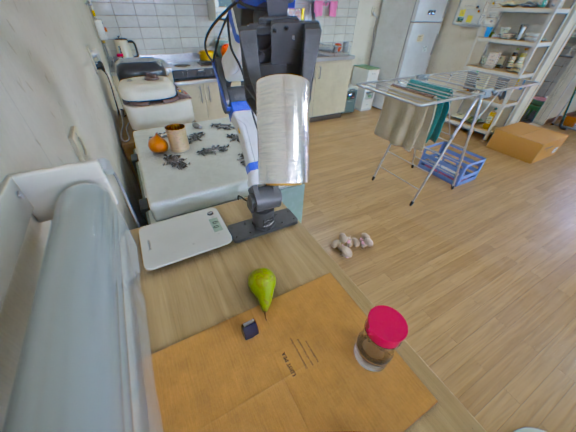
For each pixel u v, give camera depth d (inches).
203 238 26.97
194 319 20.79
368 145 128.83
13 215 9.27
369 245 71.90
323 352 18.86
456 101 155.12
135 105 50.21
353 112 168.64
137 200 51.44
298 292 22.76
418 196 94.75
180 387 16.96
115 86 97.55
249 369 17.88
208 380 17.31
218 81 24.90
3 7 15.20
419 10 134.76
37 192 10.60
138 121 51.56
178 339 19.53
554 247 75.68
